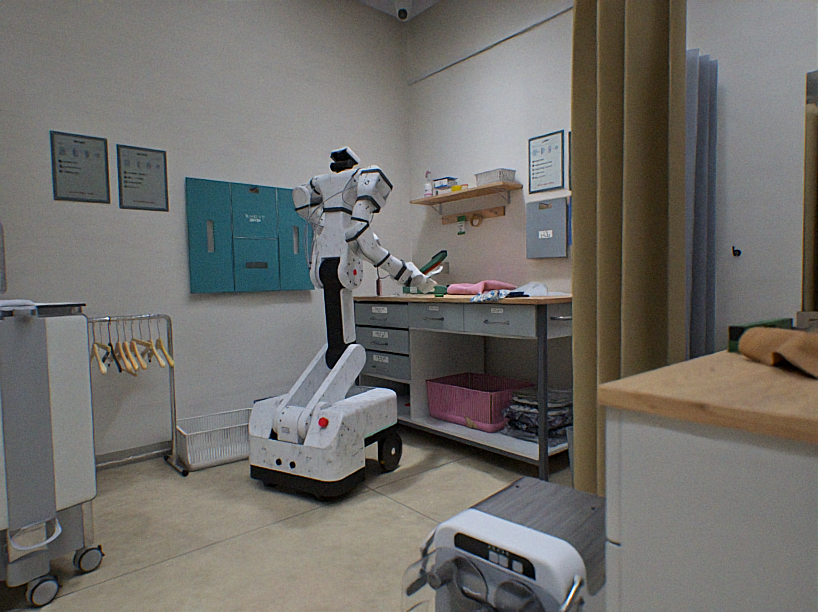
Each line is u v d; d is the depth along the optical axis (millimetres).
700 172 2155
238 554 1759
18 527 1403
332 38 3428
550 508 1007
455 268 3577
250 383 3118
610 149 1514
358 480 2230
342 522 1978
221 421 3009
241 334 3073
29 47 2382
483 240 3370
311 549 1781
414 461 2635
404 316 2939
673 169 1459
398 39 3792
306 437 2163
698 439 504
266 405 2346
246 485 2367
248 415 3036
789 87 2088
